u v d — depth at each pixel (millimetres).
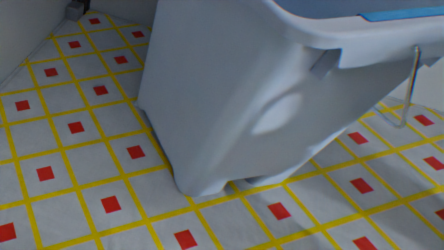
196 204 566
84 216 548
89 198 570
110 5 931
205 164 501
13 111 699
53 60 813
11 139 650
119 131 669
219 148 466
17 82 758
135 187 586
